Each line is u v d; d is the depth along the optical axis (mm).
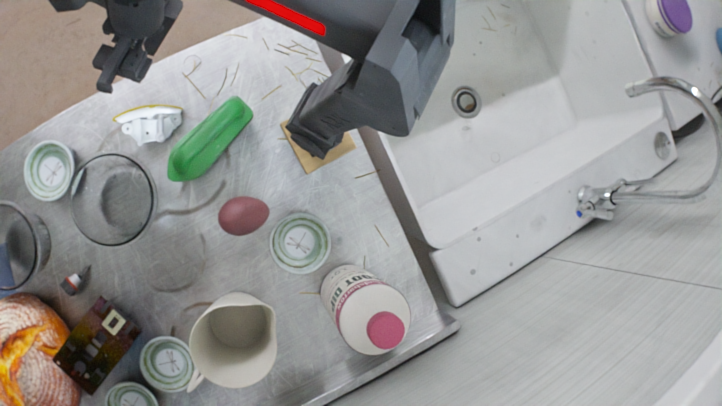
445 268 731
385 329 465
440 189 1059
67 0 316
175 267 620
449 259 732
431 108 1049
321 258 659
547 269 724
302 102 506
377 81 236
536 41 1129
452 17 269
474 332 638
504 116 1102
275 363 661
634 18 918
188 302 626
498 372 507
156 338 591
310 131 513
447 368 573
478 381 509
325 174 676
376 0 220
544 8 1060
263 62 647
